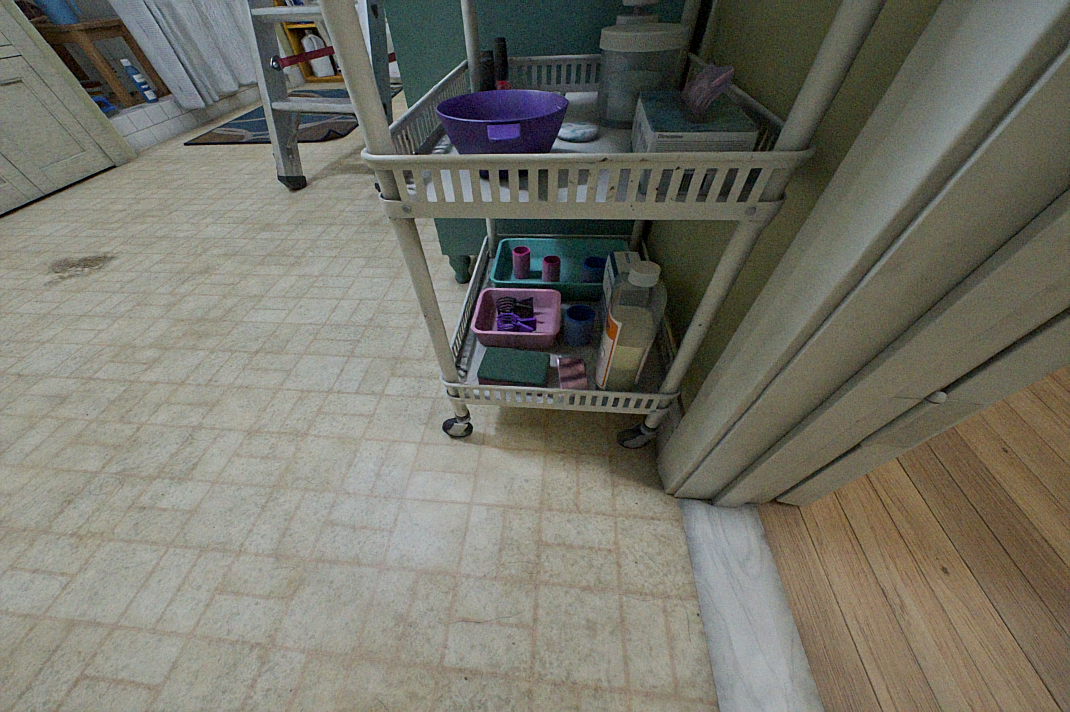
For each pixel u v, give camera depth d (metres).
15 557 0.540
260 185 1.490
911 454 0.594
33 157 1.447
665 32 0.367
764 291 0.317
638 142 0.333
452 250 0.873
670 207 0.283
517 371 0.536
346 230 1.196
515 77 0.568
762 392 0.343
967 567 0.485
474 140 0.314
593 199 0.284
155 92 2.072
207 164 1.690
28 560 0.536
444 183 0.348
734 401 0.369
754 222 0.289
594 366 0.578
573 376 0.564
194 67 2.016
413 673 0.432
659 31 0.367
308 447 0.647
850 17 0.198
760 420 0.372
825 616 0.454
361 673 0.434
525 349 0.610
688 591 0.477
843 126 0.261
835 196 0.241
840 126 0.264
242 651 0.453
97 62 1.806
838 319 0.261
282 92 1.292
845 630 0.444
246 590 0.498
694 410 0.455
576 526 0.538
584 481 0.584
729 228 0.428
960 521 0.522
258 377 0.766
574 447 0.626
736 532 0.520
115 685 0.436
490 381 0.538
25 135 1.422
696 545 0.512
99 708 0.422
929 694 0.403
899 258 0.220
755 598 0.466
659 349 0.587
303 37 2.841
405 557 0.519
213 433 0.675
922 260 0.220
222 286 1.002
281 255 1.103
